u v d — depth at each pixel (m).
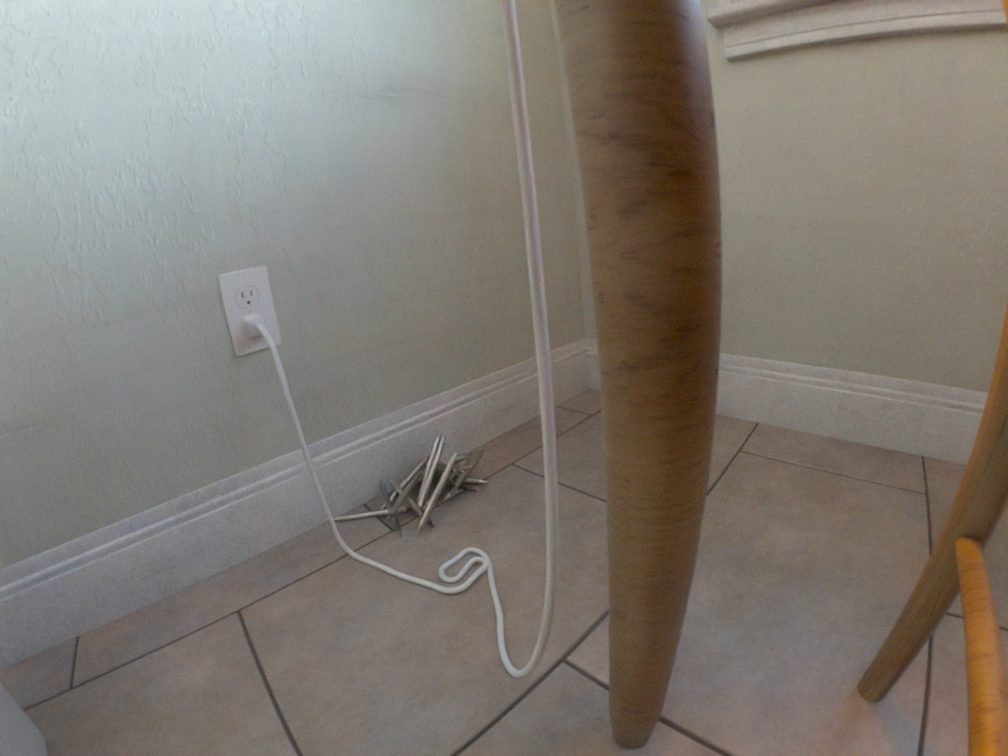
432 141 0.665
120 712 0.259
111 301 0.374
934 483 0.472
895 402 0.566
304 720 0.295
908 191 0.471
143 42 0.323
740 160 0.658
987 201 0.384
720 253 0.145
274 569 0.508
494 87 0.735
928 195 0.450
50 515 0.331
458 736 0.287
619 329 0.155
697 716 0.276
